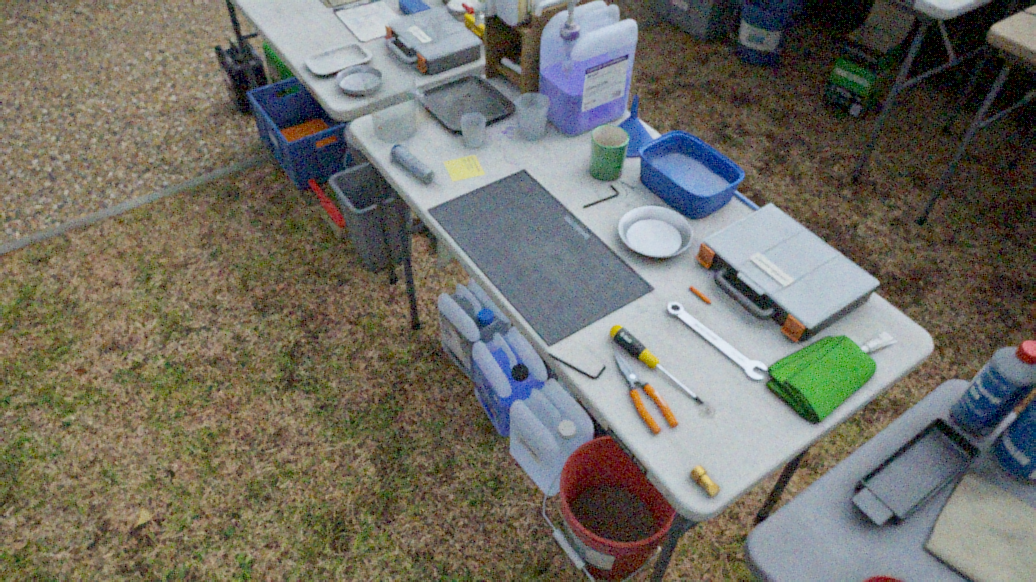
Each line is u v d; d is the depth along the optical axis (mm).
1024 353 1036
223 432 2011
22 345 2205
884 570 1006
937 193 2516
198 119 3016
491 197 1556
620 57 1627
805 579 996
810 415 1189
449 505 1873
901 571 1005
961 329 2300
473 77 1855
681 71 3294
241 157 2847
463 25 2069
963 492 1081
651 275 1411
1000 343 2265
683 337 1307
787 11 3329
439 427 2031
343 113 1783
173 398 2083
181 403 2070
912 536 1040
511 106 1761
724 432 1174
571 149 1681
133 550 1775
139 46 3397
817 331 1299
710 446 1157
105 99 3103
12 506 1854
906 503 1071
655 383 1238
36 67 3263
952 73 3228
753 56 3324
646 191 1582
